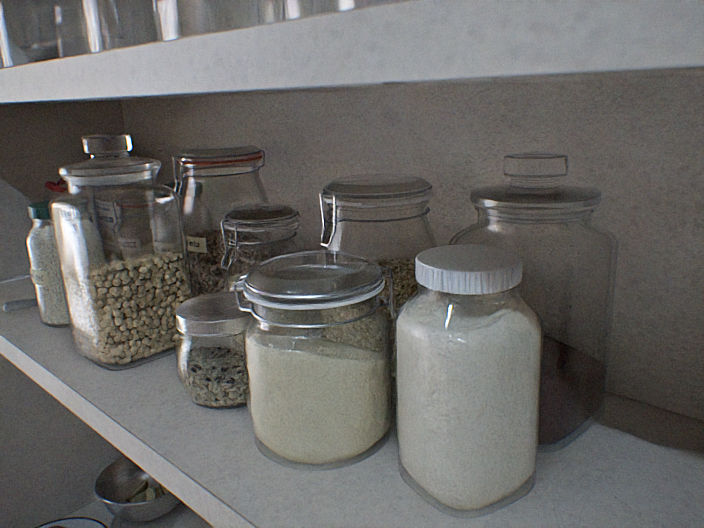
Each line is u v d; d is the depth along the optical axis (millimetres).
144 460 567
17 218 1104
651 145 537
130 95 430
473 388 411
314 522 446
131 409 620
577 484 477
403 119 724
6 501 1172
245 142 951
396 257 781
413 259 728
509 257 434
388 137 746
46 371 723
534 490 472
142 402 633
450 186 698
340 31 279
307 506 464
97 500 1311
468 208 687
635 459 505
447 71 244
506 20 222
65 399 695
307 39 295
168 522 1234
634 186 555
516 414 433
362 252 823
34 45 974
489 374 411
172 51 380
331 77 290
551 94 590
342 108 789
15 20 1050
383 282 514
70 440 1245
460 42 237
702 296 536
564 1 206
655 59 190
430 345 419
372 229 800
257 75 328
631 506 450
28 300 908
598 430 550
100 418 626
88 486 1291
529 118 612
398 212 762
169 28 1028
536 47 216
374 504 463
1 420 1141
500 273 409
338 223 843
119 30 1148
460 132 672
